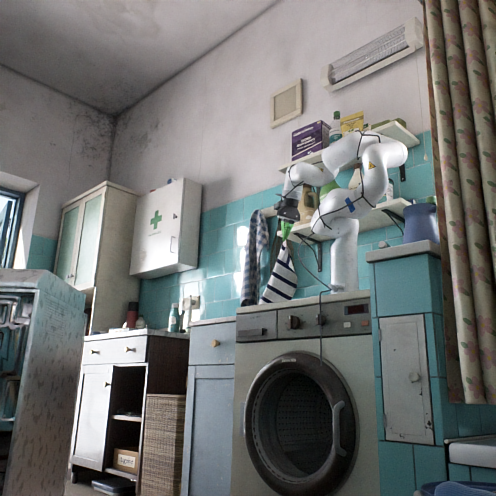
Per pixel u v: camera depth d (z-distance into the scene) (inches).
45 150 153.27
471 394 40.90
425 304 46.49
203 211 122.97
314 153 87.45
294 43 112.62
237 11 124.47
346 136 62.75
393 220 76.87
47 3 123.87
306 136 95.29
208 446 77.18
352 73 93.25
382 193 60.87
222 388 77.98
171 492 82.60
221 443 75.28
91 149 165.42
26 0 123.12
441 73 50.67
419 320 46.51
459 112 47.96
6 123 145.94
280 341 63.96
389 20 93.64
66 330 79.76
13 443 62.36
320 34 106.91
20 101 150.48
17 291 68.38
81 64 146.88
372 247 84.04
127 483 102.49
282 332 63.77
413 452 44.11
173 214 118.10
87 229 136.41
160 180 142.05
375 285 51.00
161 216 123.76
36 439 69.09
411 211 58.21
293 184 72.92
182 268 119.18
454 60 49.83
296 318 61.87
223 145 123.43
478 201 45.34
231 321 79.82
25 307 68.83
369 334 55.48
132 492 100.52
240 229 110.47
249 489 61.89
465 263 44.40
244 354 68.17
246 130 118.00
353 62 93.74
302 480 55.25
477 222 44.47
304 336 61.01
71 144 160.30
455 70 49.46
